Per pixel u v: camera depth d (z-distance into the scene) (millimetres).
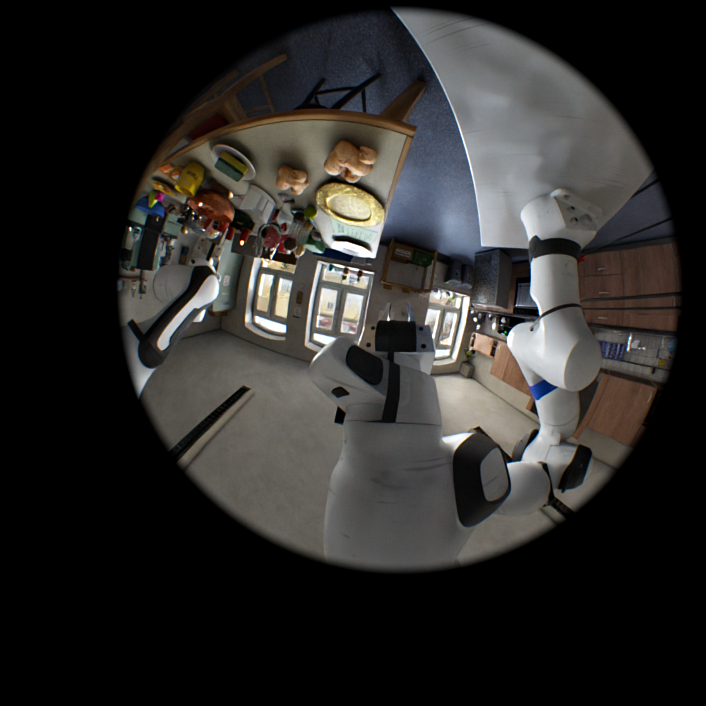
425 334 159
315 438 756
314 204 372
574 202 118
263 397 903
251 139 87
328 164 181
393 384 79
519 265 1785
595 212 94
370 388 73
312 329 2330
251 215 411
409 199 1188
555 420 106
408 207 1323
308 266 2146
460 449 59
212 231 375
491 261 1728
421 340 150
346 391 78
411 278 2638
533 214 198
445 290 2856
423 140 551
